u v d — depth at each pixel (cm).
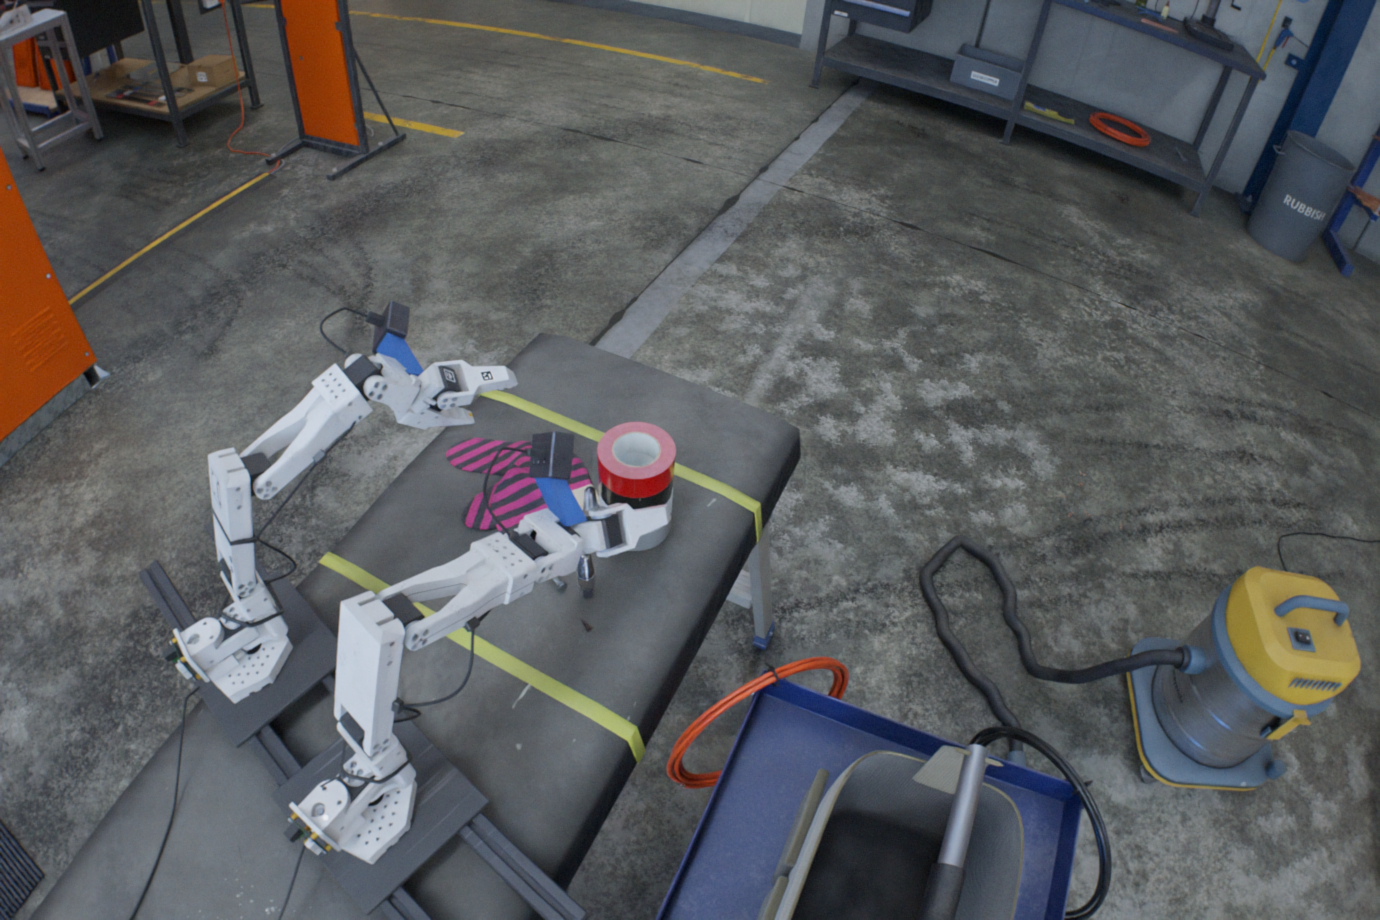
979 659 174.4
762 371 237.6
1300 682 119.4
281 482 62.6
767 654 171.1
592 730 77.8
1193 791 152.5
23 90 388.4
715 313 255.9
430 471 98.8
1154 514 212.0
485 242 275.1
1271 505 220.1
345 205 289.2
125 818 62.7
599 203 301.0
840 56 410.3
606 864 136.0
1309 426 252.8
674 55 440.3
